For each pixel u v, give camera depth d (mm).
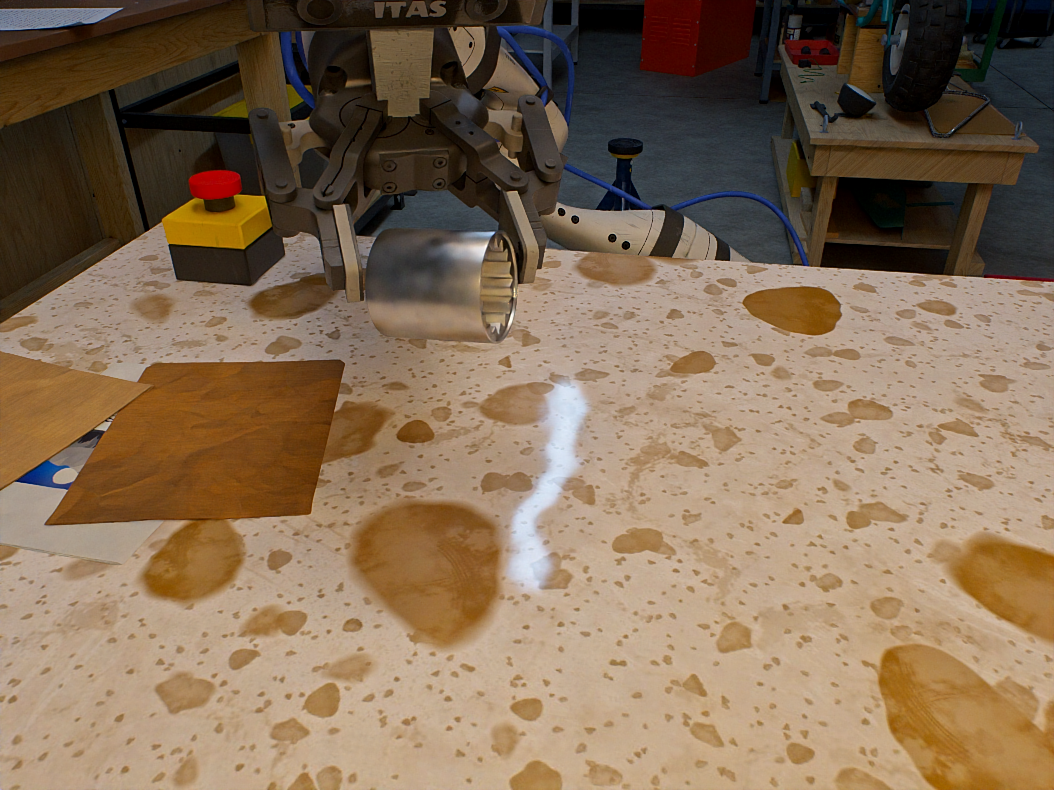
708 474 481
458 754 329
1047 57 5433
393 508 456
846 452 499
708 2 4895
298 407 539
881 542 432
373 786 318
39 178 2000
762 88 4413
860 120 2376
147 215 2409
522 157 409
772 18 4239
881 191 2750
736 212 3053
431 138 385
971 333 625
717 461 491
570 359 595
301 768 325
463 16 361
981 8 6065
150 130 2388
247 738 336
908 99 2260
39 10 1344
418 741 334
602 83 4901
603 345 612
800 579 410
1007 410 537
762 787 318
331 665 366
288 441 508
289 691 355
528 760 327
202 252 692
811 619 388
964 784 319
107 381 564
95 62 1321
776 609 393
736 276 715
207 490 467
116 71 1370
